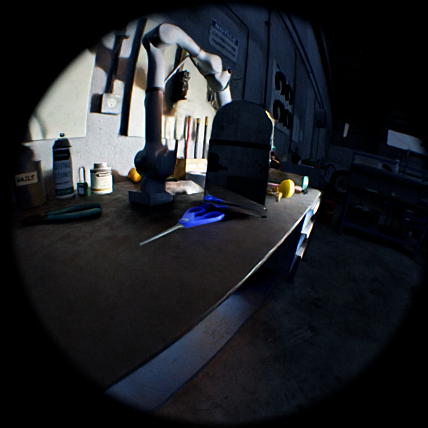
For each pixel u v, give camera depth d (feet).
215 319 2.606
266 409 1.523
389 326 2.597
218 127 1.140
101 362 0.246
